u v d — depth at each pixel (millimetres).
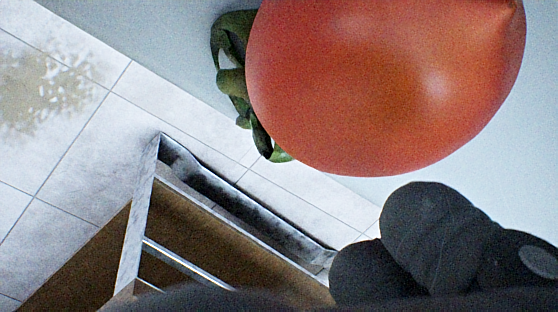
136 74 1246
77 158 1358
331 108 126
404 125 123
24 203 1423
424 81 117
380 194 221
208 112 1308
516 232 88
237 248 1315
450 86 117
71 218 1457
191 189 1426
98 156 1358
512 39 121
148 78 1253
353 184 218
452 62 116
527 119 206
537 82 197
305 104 129
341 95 123
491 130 207
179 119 1314
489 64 118
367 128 125
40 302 1380
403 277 104
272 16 133
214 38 177
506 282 80
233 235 1293
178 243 1298
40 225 1464
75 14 176
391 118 122
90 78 1247
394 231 92
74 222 1465
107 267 1327
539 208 229
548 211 230
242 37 167
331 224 1513
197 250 1313
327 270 1606
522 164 217
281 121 137
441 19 114
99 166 1374
